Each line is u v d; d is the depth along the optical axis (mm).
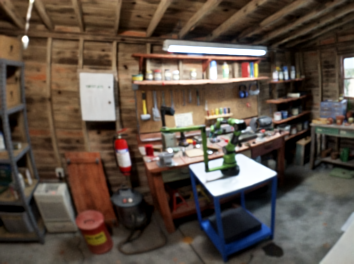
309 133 3437
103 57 1755
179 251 994
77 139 1388
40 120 1140
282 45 3557
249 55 3041
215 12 1999
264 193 2031
